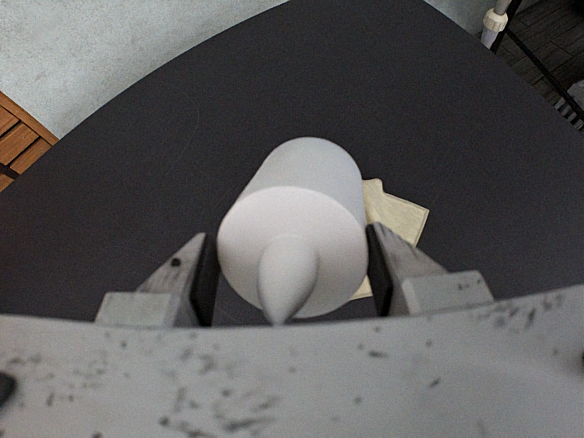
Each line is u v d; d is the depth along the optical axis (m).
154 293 0.067
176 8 0.672
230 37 0.500
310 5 0.506
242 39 0.494
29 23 0.502
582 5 1.415
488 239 0.332
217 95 0.455
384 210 0.355
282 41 0.478
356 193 0.108
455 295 0.061
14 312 0.384
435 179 0.365
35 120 0.683
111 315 0.062
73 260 0.398
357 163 0.386
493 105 0.389
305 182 0.091
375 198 0.340
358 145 0.394
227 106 0.444
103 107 0.492
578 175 0.337
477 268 0.323
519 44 1.073
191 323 0.076
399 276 0.072
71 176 0.451
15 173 0.755
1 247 0.431
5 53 0.515
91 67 0.663
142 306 0.064
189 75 0.481
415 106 0.403
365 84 0.426
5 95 0.586
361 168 0.383
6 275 0.409
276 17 0.504
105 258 0.391
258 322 0.339
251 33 0.496
